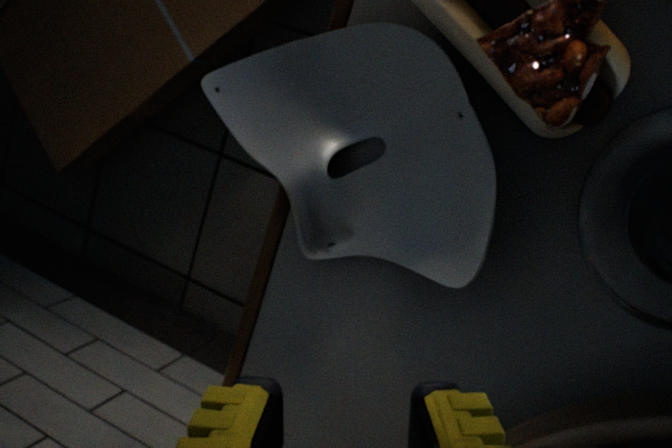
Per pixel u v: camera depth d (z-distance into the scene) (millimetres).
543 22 331
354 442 465
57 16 1481
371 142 426
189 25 1371
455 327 427
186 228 1576
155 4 1390
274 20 1420
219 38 1353
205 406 177
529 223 401
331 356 460
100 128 1488
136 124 1551
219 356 1520
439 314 429
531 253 404
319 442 475
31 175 1716
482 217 379
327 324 457
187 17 1370
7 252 1643
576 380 406
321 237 446
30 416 1131
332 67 417
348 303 449
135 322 1539
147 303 1633
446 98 377
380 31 387
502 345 419
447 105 379
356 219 430
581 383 406
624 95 371
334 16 421
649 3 359
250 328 479
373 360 450
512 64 341
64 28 1480
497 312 416
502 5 348
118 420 1202
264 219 1503
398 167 420
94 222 1667
